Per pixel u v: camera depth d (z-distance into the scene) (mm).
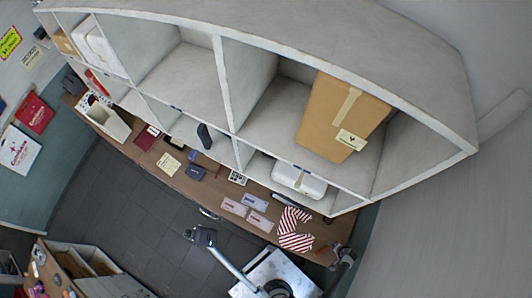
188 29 651
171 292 1658
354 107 338
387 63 242
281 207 1194
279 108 598
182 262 1798
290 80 645
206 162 1292
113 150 2252
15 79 925
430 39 291
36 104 1229
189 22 273
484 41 237
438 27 292
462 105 224
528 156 221
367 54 246
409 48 265
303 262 1825
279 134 563
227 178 1255
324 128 432
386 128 587
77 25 548
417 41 279
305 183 764
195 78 638
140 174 2148
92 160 2181
